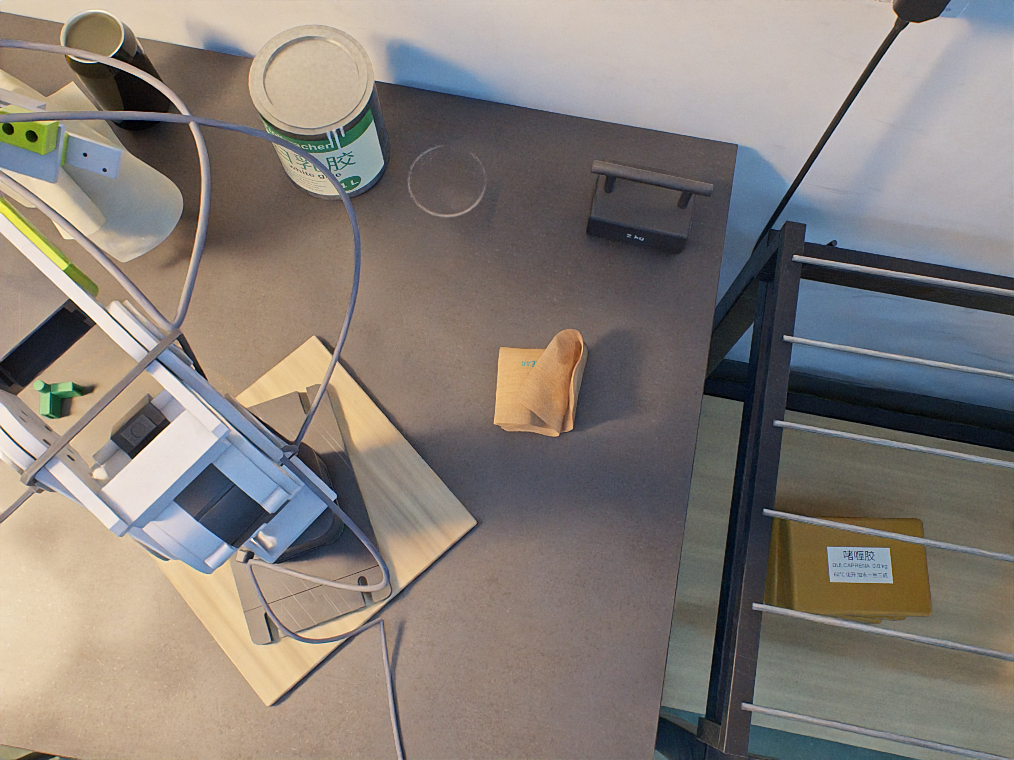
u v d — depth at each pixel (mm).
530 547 853
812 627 1447
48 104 738
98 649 825
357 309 912
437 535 845
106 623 831
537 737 810
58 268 414
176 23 970
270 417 862
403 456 864
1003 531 1490
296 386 881
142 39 989
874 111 888
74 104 965
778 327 876
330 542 825
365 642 829
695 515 1490
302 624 814
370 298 916
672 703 1414
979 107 855
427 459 874
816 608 1323
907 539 816
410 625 834
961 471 1515
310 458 787
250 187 946
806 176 1022
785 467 1513
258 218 937
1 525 853
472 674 823
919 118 886
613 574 848
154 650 826
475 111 972
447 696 818
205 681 819
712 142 966
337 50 843
